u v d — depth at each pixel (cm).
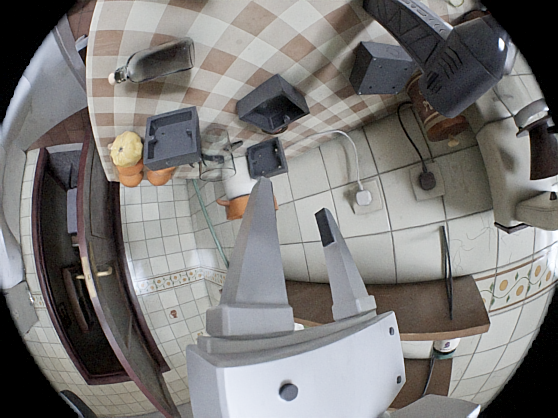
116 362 101.6
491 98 9.0
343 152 45.8
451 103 6.6
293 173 59.4
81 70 10.5
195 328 120.0
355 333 5.9
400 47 13.3
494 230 17.7
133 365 34.2
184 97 19.8
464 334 10.8
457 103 6.2
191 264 135.5
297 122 35.1
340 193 47.9
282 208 64.4
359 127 41.3
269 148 44.2
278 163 43.3
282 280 7.0
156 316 100.7
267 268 6.9
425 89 8.0
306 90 24.8
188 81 17.2
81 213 35.4
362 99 28.2
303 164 56.0
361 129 41.0
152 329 94.2
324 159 50.4
